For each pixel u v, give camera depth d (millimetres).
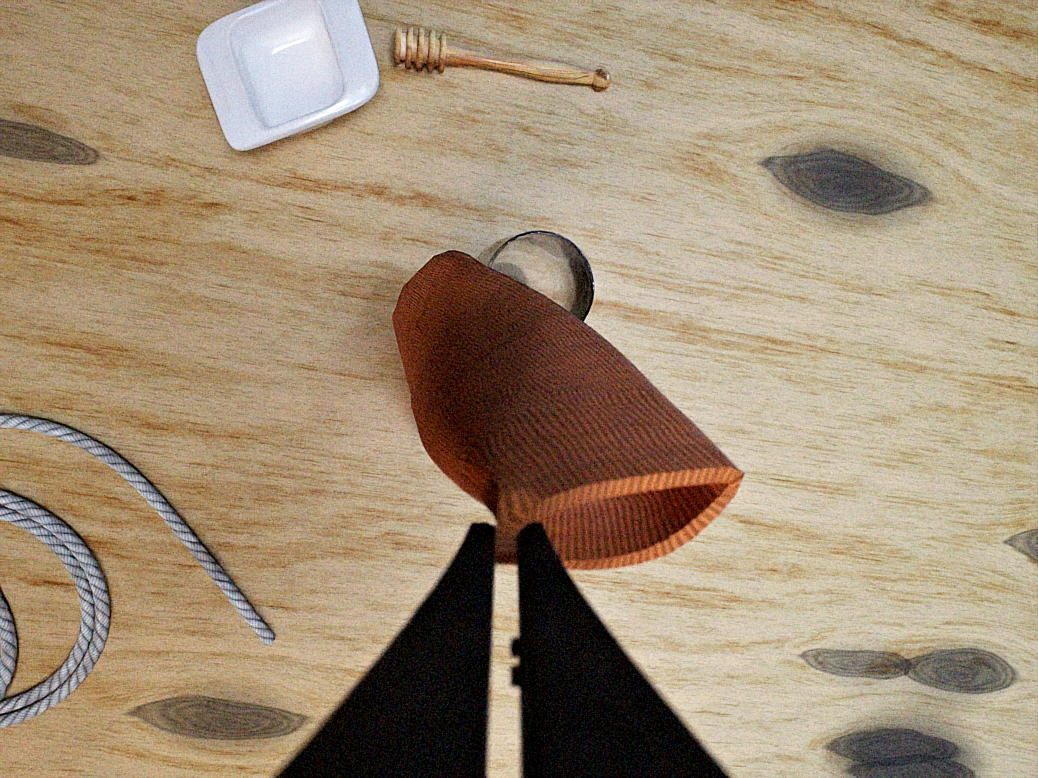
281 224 486
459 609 102
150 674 521
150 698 523
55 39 448
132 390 488
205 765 538
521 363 190
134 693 521
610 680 87
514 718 571
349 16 427
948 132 550
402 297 377
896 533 599
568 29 495
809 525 585
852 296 559
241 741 539
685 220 529
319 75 464
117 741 525
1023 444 605
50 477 489
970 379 587
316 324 500
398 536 533
